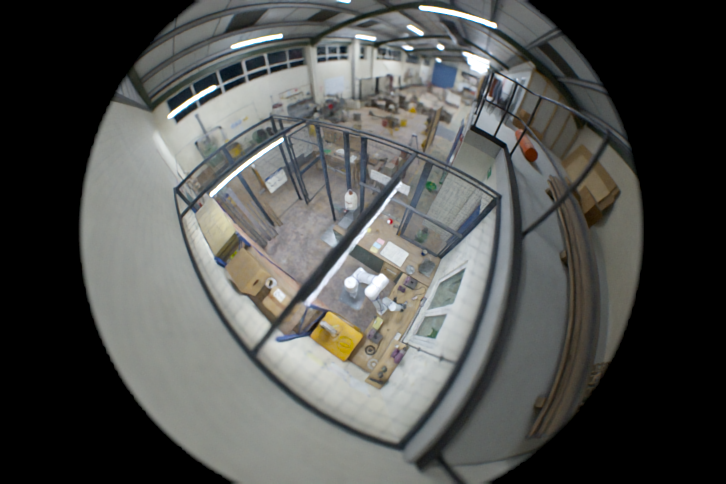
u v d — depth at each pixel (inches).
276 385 21.32
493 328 23.46
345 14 97.80
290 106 244.91
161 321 9.72
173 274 21.19
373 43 261.84
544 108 77.86
